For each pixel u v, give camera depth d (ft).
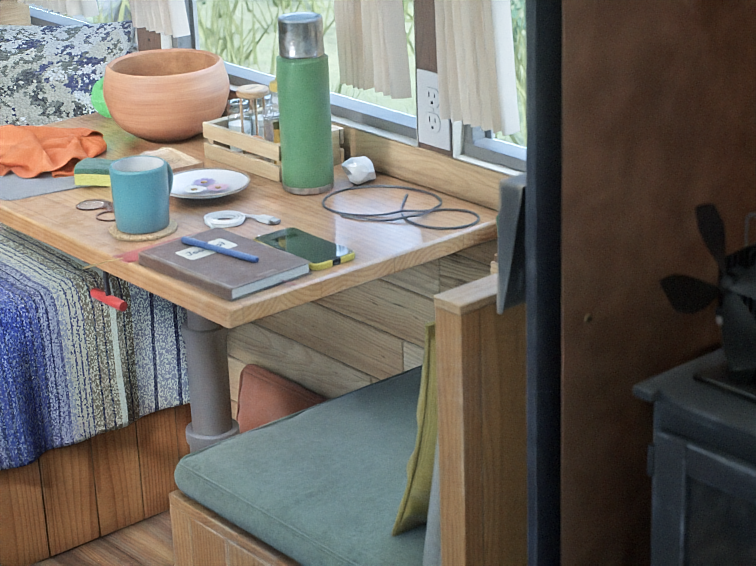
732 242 6.435
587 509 6.289
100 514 10.760
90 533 10.748
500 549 6.834
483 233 8.565
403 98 8.962
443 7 8.492
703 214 5.630
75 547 10.715
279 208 8.882
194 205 8.972
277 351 10.602
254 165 9.393
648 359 6.293
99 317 10.315
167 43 10.702
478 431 6.578
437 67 8.607
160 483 11.000
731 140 6.278
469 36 8.412
